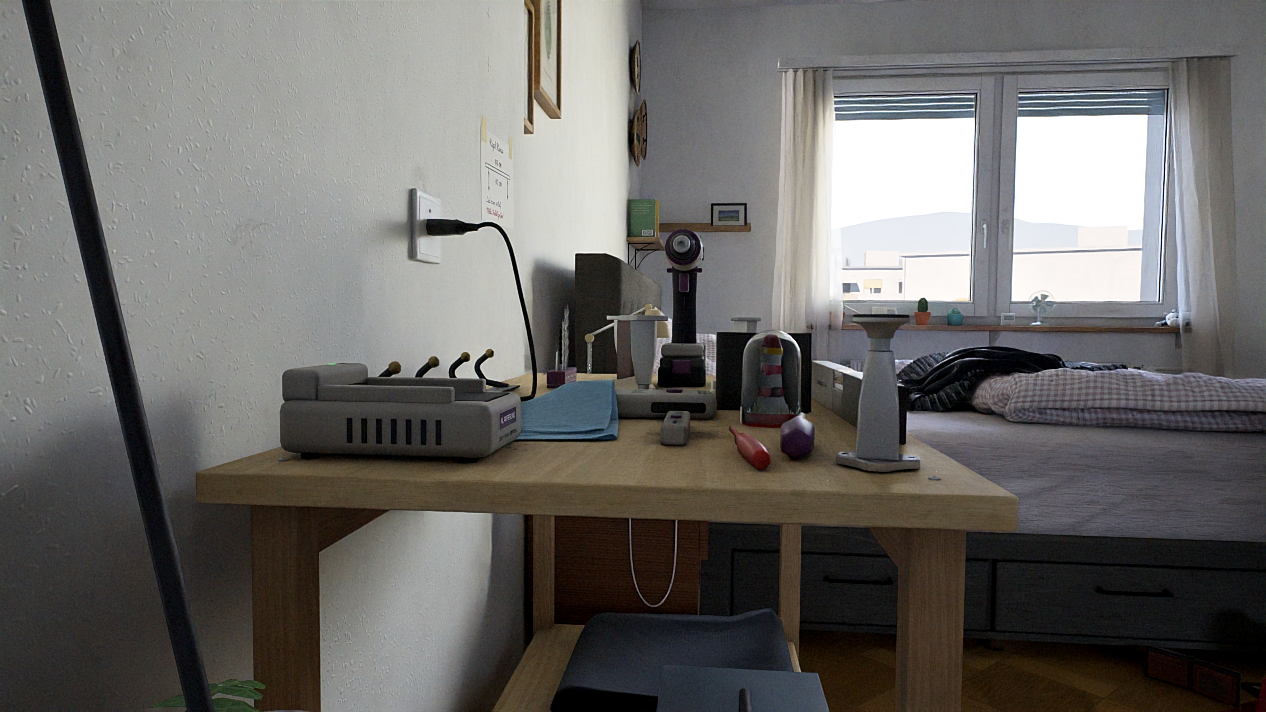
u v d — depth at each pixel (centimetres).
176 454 55.4
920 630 51.6
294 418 57.6
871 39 459.7
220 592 60.6
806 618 212.1
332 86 77.3
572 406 81.2
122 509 50.4
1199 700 186.4
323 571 76.8
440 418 56.4
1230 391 204.9
